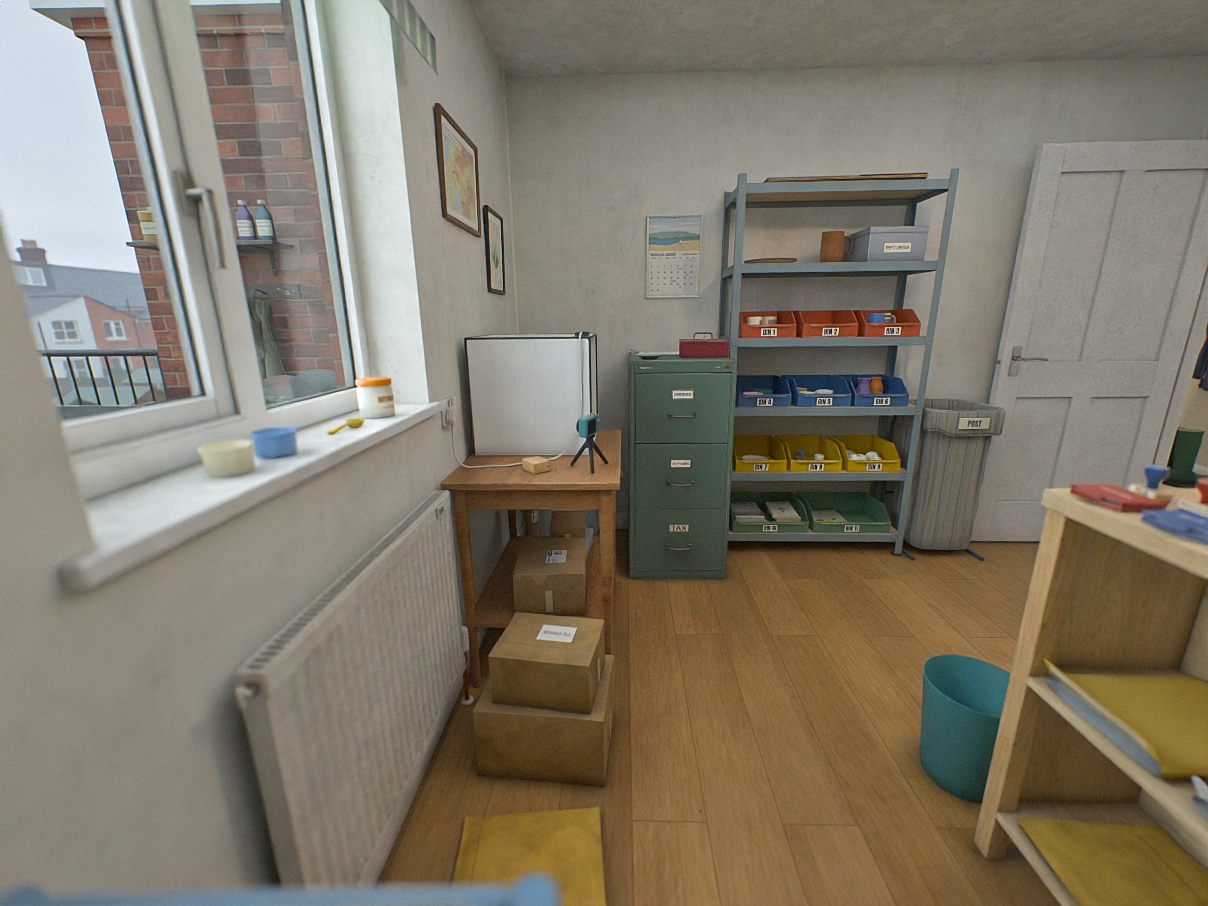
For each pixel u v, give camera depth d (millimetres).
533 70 2492
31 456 507
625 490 3093
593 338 2174
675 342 2860
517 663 1367
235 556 771
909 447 2765
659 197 2672
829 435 2924
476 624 1726
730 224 2695
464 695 1758
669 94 2551
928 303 2767
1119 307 2575
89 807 563
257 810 818
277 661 757
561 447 1863
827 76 2512
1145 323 2590
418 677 1270
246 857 795
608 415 2978
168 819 659
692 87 2541
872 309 2783
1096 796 1200
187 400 899
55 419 529
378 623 1072
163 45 844
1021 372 2657
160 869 648
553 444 1861
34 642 510
